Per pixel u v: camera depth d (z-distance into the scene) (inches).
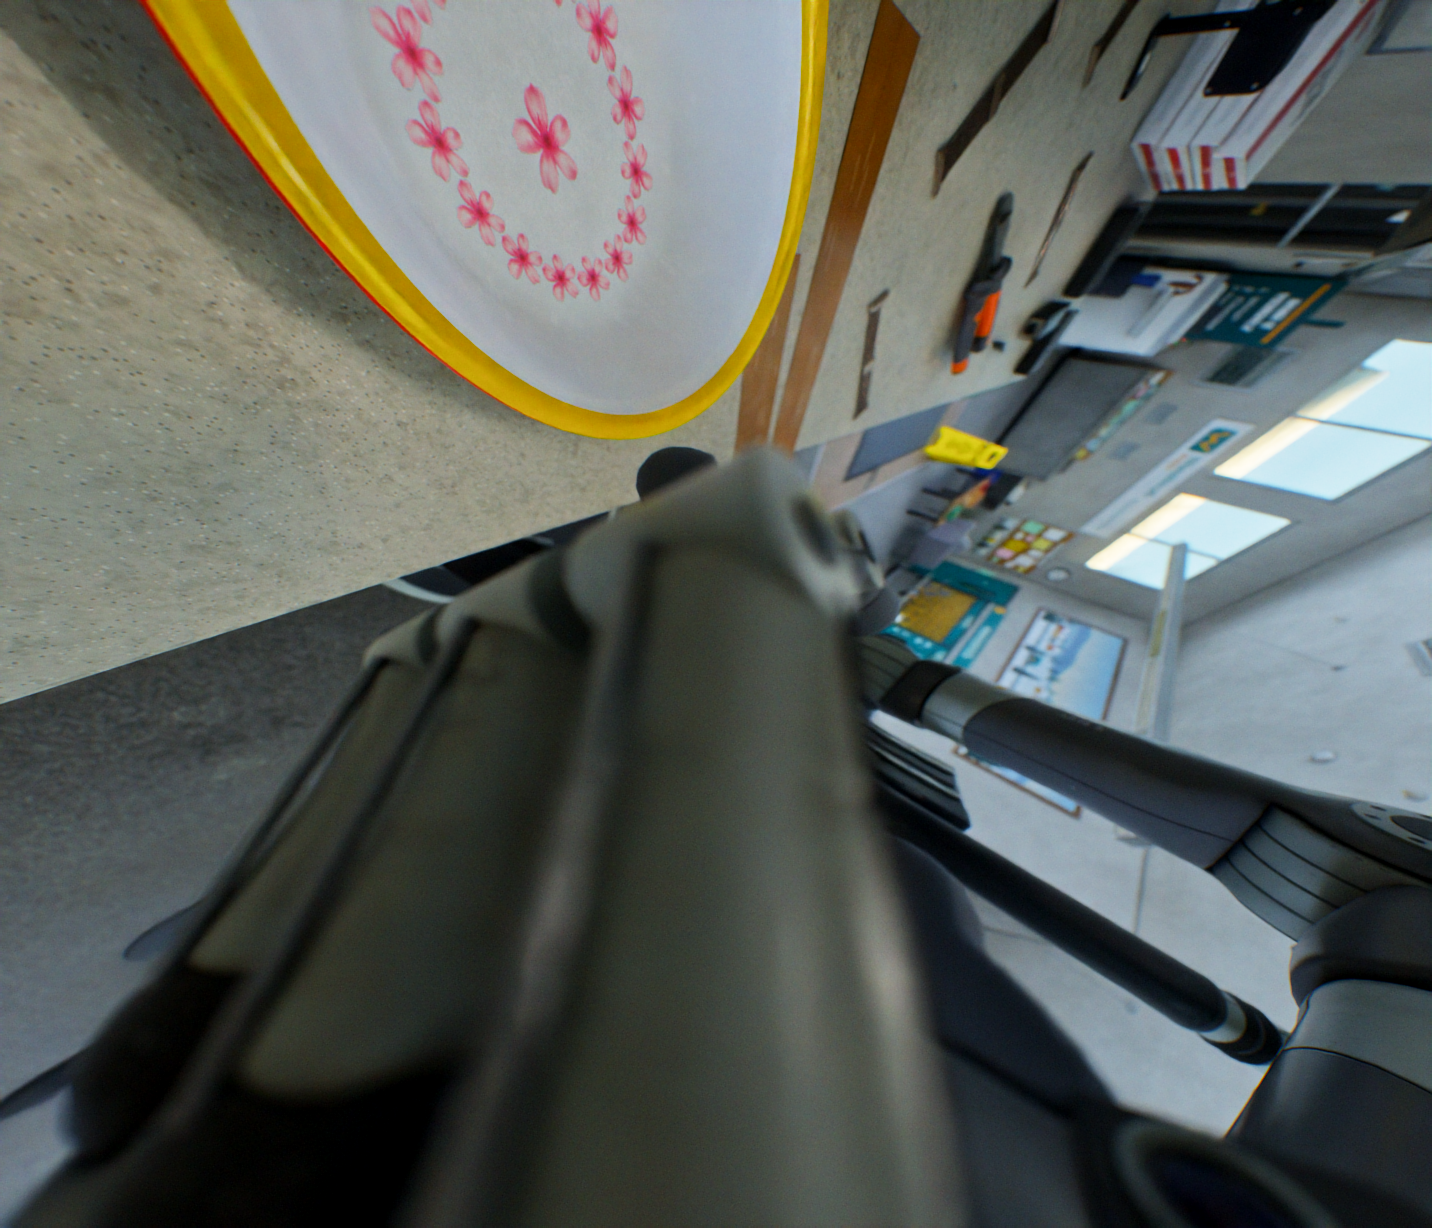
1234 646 199.29
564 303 6.79
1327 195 43.21
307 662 38.36
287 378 5.33
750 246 7.31
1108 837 152.42
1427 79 22.47
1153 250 97.10
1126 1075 103.90
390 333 5.72
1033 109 11.94
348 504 6.79
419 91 4.43
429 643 2.36
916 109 9.17
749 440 13.43
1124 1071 104.84
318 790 2.05
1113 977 11.82
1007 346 25.84
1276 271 111.27
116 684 29.53
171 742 34.86
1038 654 226.86
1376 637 143.80
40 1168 65.35
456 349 5.05
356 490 6.73
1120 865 145.13
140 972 50.94
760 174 6.58
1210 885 123.29
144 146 3.73
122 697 30.31
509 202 5.51
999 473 235.56
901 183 10.36
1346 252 73.98
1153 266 118.58
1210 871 10.00
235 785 42.06
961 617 247.05
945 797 17.78
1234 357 168.52
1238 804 9.23
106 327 4.21
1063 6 10.07
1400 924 6.26
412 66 4.29
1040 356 29.54
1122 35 12.44
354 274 4.08
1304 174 38.41
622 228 6.63
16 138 3.36
